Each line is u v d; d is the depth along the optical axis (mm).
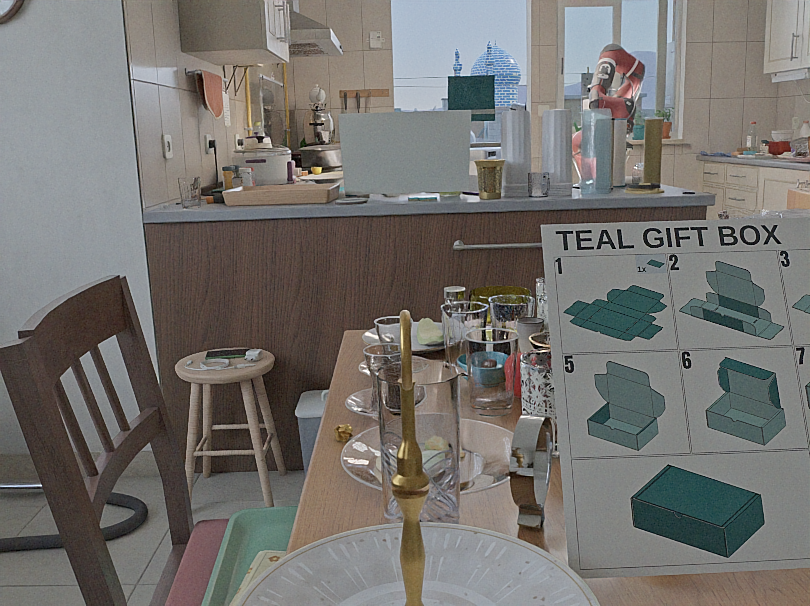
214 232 2431
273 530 1293
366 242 2442
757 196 4718
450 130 2438
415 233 2437
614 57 3556
